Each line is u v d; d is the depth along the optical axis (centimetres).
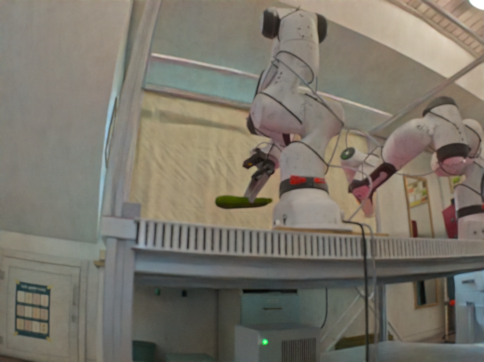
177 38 215.0
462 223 103.5
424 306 311.7
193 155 192.7
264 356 114.8
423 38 221.4
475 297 163.6
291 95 81.2
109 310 44.4
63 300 193.4
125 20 165.0
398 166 102.9
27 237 195.4
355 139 246.0
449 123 84.9
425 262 72.3
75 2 150.2
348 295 281.4
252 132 125.2
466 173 109.8
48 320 184.6
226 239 50.6
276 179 209.0
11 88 156.9
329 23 200.4
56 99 169.7
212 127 202.3
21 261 187.7
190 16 195.4
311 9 191.2
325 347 258.2
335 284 197.2
